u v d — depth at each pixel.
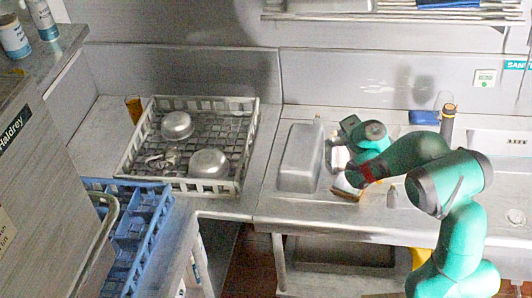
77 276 1.180
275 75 2.400
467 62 2.180
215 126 2.435
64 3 2.393
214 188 2.087
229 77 2.456
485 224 1.290
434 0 1.783
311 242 2.538
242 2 2.225
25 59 1.893
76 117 2.495
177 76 2.508
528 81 2.187
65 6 2.403
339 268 2.421
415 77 2.273
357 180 1.659
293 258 2.454
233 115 2.462
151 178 2.100
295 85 2.418
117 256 1.952
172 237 2.006
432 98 2.329
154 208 2.116
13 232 1.040
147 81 2.563
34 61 1.878
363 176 1.619
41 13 1.888
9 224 1.027
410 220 1.968
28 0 1.851
